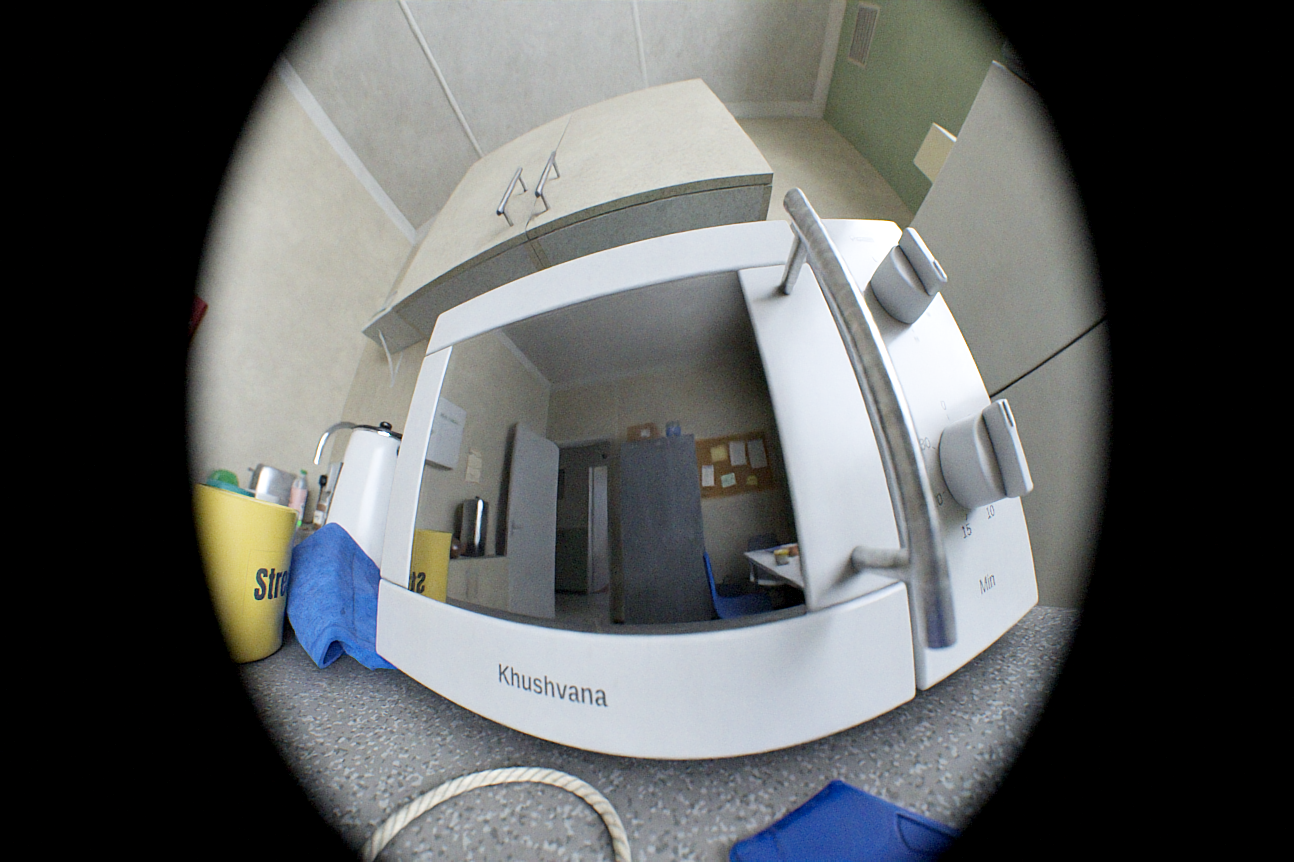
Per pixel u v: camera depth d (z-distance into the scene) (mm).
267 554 59
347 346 990
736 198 380
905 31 382
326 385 855
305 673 55
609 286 156
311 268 724
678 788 65
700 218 412
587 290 159
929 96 422
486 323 170
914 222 353
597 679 84
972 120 161
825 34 719
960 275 274
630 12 741
